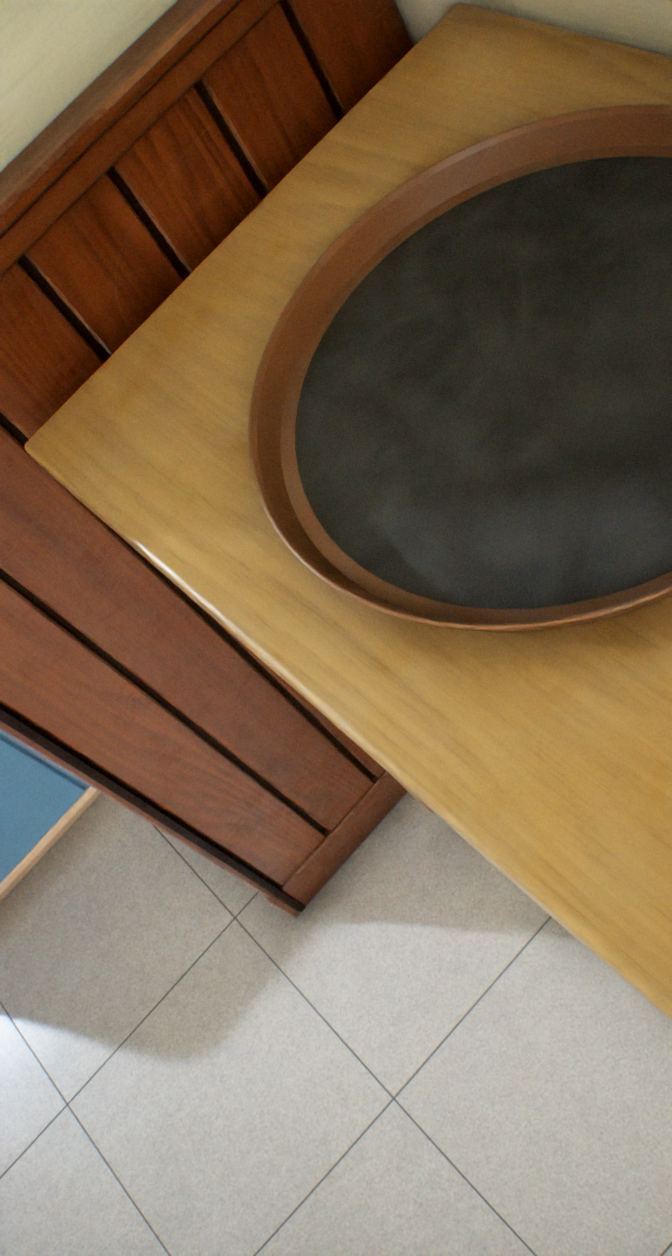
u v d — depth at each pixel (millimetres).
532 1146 1313
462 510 633
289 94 913
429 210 758
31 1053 1626
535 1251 1260
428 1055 1407
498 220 729
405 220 758
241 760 1316
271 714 1304
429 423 672
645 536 581
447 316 707
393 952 1485
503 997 1404
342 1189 1373
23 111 804
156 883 1675
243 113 895
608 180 707
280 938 1557
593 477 610
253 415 706
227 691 1235
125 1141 1509
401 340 713
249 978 1548
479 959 1437
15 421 905
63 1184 1515
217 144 895
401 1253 1313
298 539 655
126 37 823
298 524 673
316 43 905
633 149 712
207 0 812
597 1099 1309
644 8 738
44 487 953
